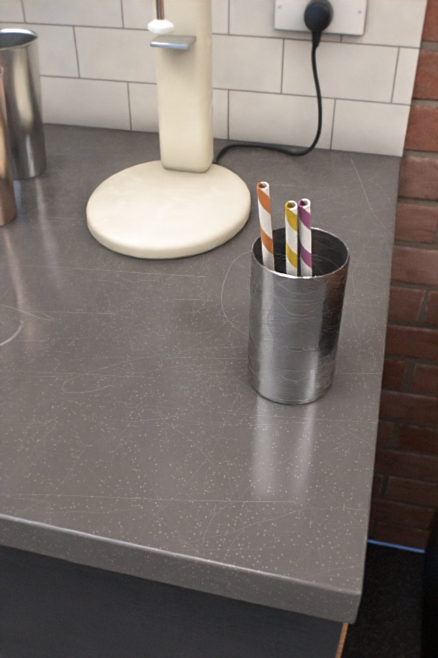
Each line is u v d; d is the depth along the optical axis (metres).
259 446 0.556
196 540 0.488
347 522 0.498
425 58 0.903
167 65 0.806
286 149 0.985
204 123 0.844
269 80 0.958
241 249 0.788
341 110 0.959
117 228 0.778
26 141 0.899
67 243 0.801
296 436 0.564
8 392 0.607
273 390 0.586
